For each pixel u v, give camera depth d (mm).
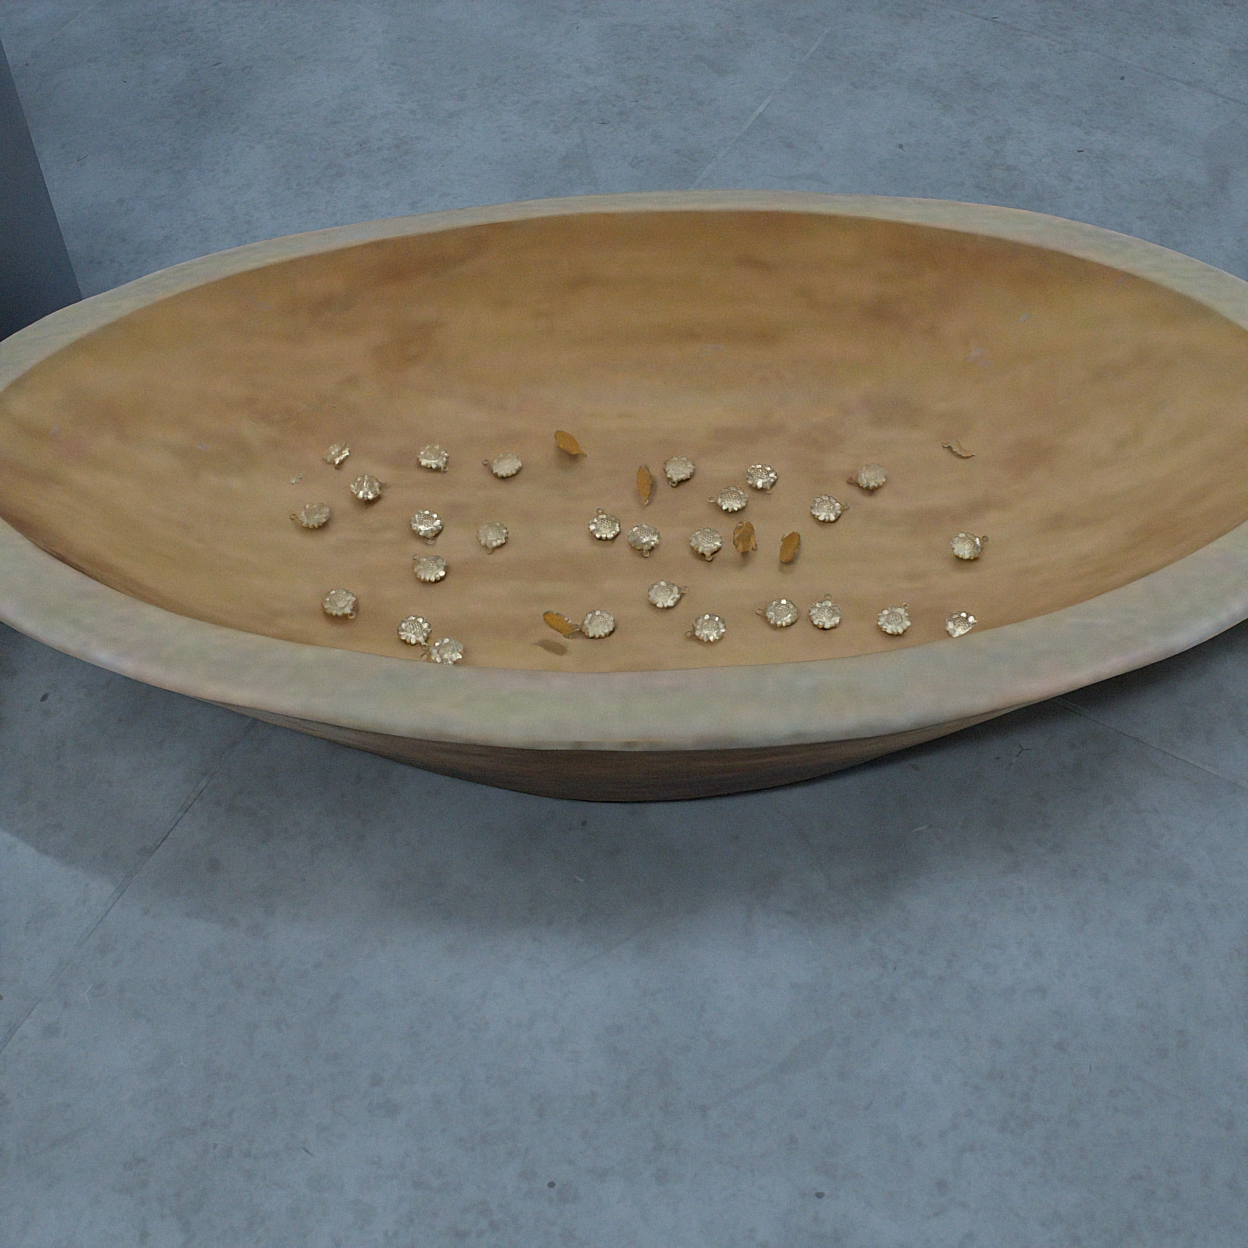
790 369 651
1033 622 491
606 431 650
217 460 615
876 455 638
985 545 606
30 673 612
